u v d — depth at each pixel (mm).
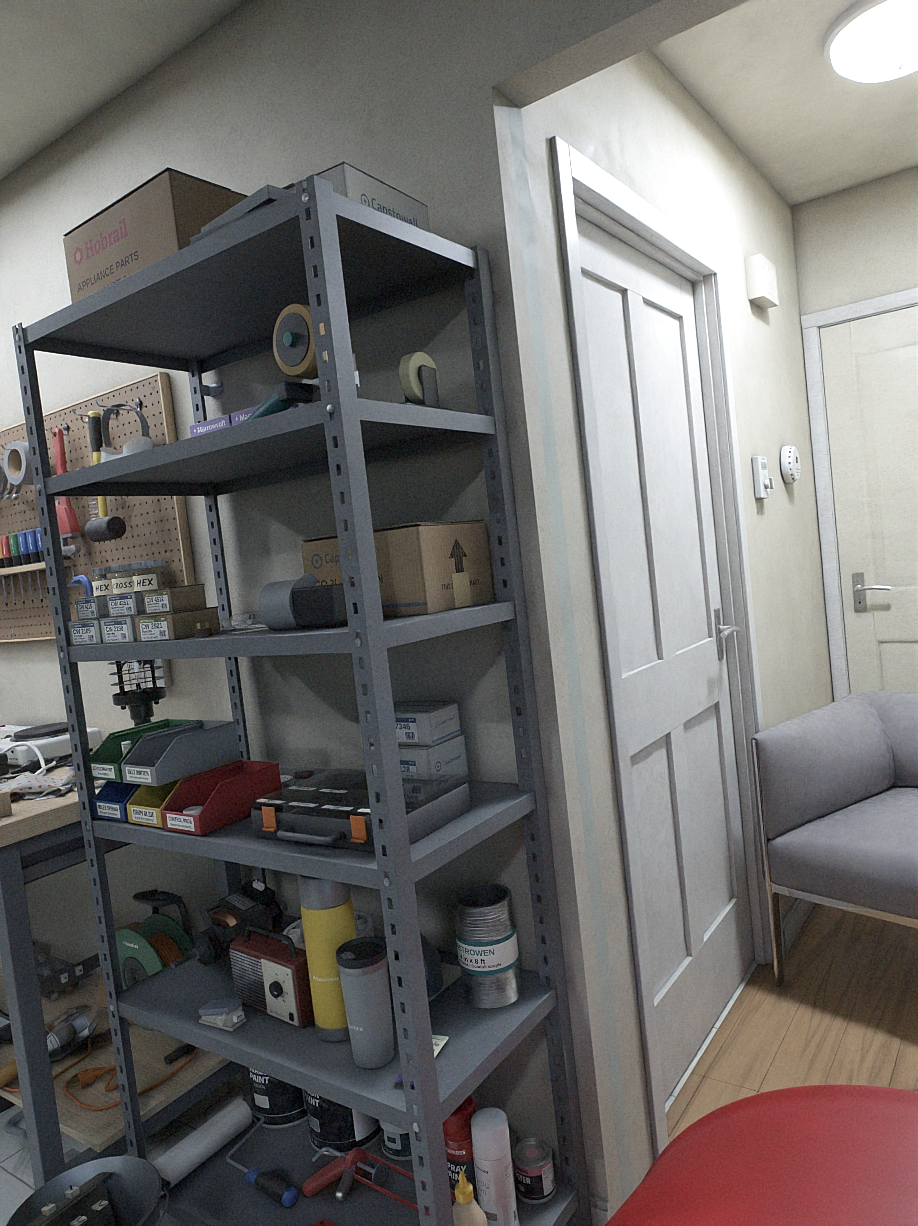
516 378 1460
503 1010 1438
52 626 2388
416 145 1525
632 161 1919
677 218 2144
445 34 1464
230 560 1951
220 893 1992
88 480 1481
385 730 1154
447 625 1290
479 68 1433
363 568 1136
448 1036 1378
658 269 2174
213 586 1997
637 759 1928
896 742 2539
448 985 1540
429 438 1559
